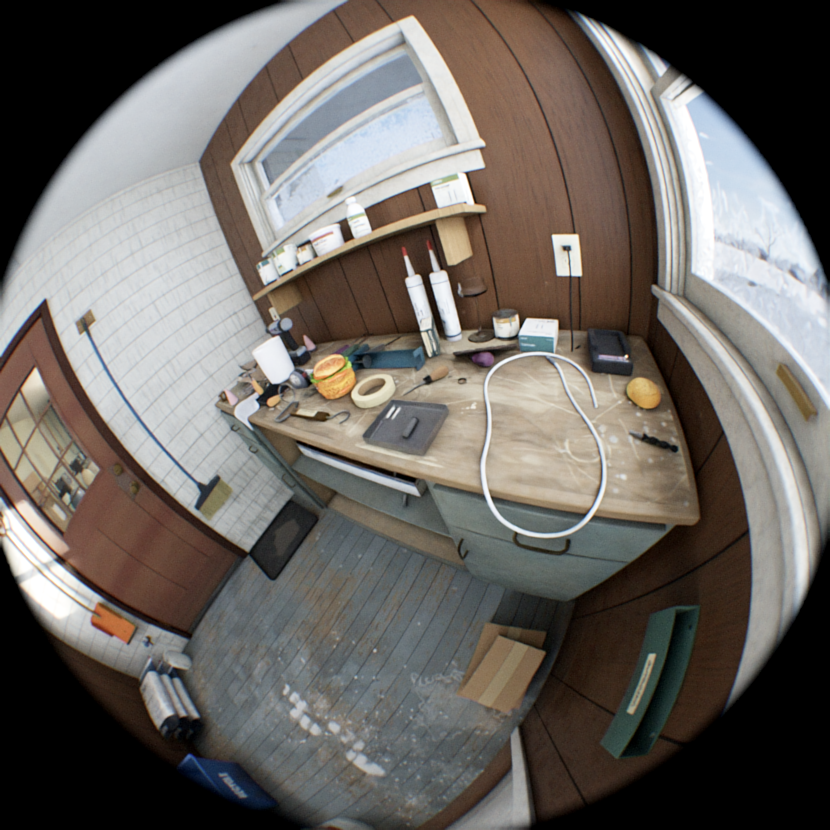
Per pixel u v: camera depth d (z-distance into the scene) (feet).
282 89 0.869
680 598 0.476
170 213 2.004
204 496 3.466
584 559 1.198
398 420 1.712
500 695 1.293
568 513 1.020
